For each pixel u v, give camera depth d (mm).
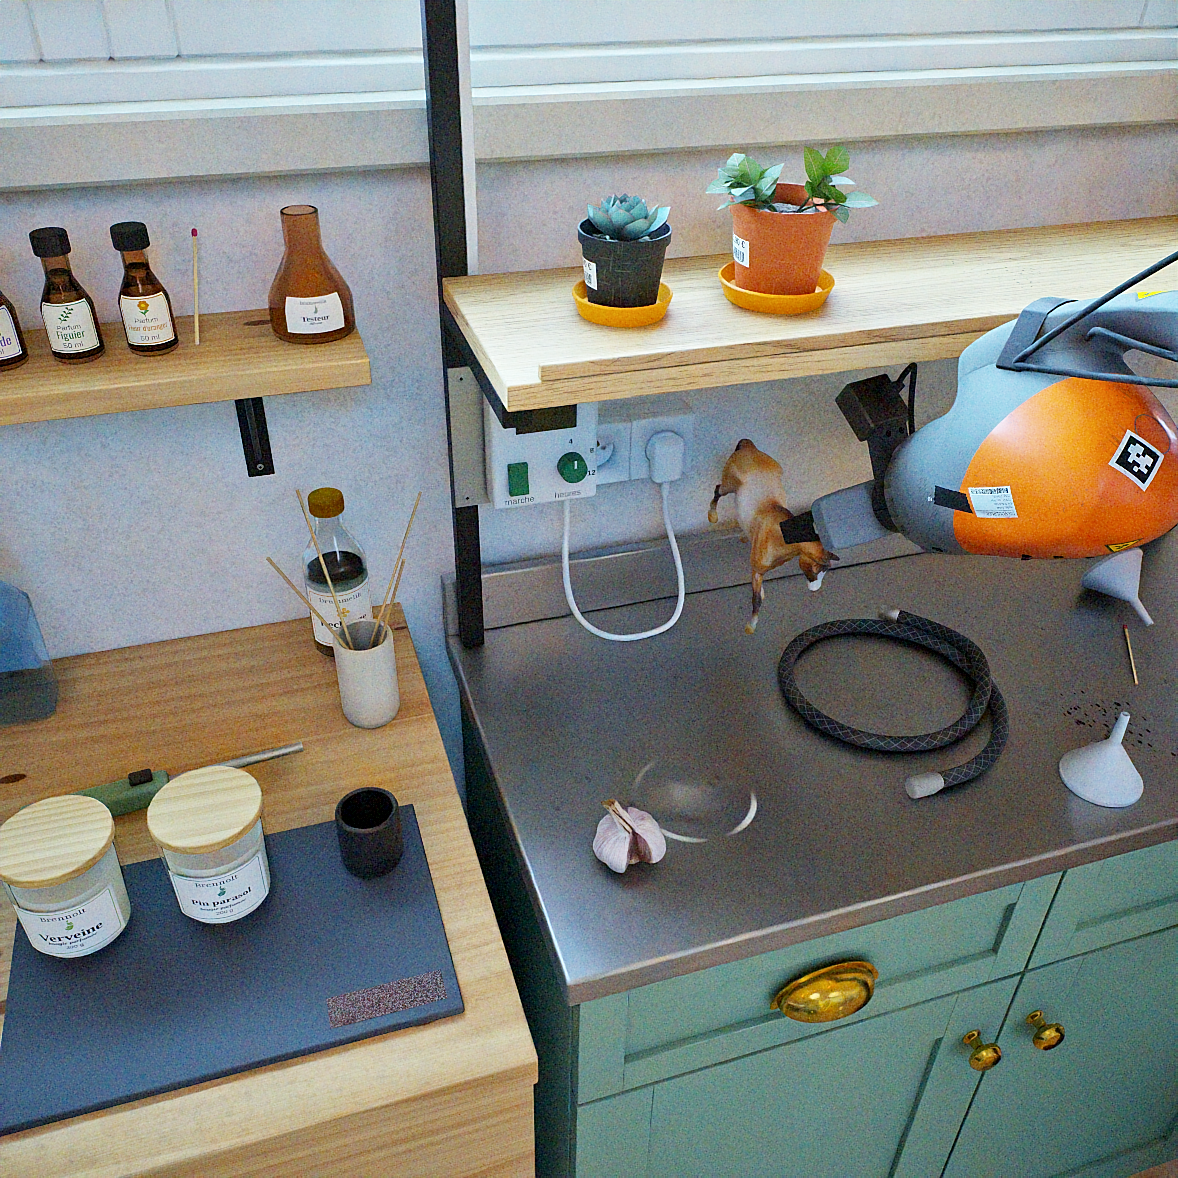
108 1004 746
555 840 911
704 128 922
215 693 1024
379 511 1086
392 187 918
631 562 1156
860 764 993
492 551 1156
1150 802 962
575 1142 959
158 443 978
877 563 1266
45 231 793
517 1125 782
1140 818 946
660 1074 935
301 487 1045
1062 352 680
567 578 1085
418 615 1172
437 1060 726
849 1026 993
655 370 754
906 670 1106
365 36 889
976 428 695
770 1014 949
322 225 917
